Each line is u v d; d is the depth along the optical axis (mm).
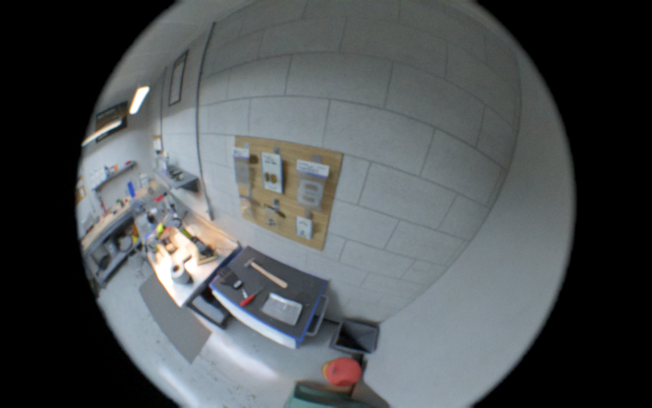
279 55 423
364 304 1017
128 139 795
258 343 1033
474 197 444
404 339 659
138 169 1233
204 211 1169
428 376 253
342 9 250
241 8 244
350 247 769
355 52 360
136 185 1188
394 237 660
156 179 1669
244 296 718
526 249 161
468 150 384
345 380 623
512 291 159
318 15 286
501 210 348
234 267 870
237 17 290
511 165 292
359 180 593
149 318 516
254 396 443
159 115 867
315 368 908
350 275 880
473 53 167
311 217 740
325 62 408
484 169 379
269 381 669
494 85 193
